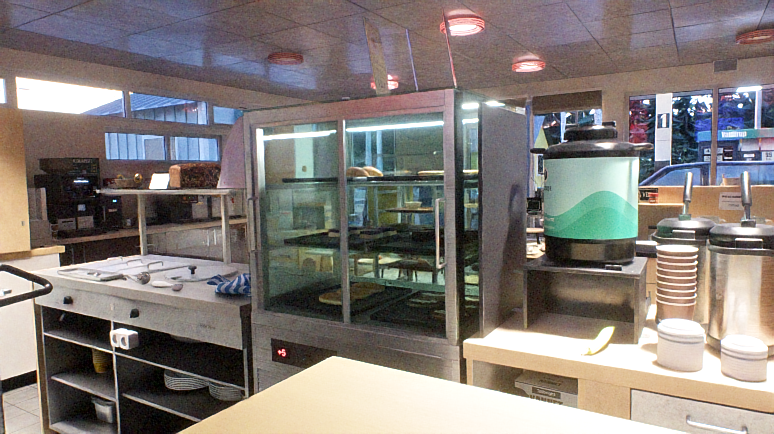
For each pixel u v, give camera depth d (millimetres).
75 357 2739
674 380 1115
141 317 2119
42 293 2039
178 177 2458
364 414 895
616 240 1384
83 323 2747
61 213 4379
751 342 1106
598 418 862
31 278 2073
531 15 3775
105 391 2426
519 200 1638
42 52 4540
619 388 1185
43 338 2606
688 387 1102
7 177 3265
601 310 1545
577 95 6276
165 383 2333
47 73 4662
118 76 5208
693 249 1272
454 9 3597
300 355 1689
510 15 3763
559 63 5480
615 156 1364
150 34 4050
